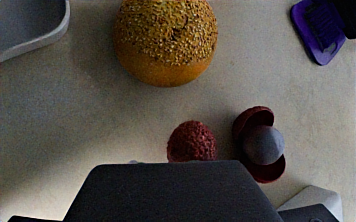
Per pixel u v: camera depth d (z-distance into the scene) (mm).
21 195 137
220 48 179
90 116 152
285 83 198
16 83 137
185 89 171
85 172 151
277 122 195
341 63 224
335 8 207
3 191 133
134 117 160
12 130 136
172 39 134
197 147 140
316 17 195
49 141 144
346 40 229
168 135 167
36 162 141
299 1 207
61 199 145
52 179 144
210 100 177
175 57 135
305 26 200
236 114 183
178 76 145
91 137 152
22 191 137
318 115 211
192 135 142
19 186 137
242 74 185
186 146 140
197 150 139
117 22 137
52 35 121
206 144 142
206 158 141
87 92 151
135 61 138
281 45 197
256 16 190
